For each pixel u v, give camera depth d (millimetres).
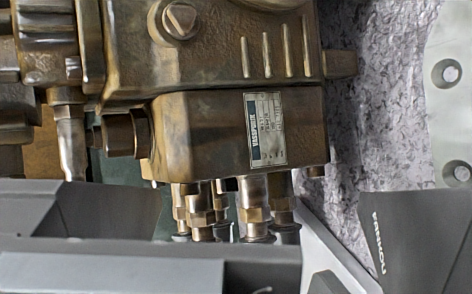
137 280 63
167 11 159
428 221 102
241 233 394
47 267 66
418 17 177
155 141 194
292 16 185
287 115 190
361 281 216
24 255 69
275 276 67
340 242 246
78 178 177
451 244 90
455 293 88
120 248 69
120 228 127
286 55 180
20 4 150
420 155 183
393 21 190
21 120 170
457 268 88
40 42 155
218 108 177
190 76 165
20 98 168
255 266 66
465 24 127
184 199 223
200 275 63
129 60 161
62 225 90
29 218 82
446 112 134
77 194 97
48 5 154
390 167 201
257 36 178
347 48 223
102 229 113
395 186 199
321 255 242
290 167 190
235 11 174
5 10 170
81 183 99
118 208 125
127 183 361
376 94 205
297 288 69
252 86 185
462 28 128
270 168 185
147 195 158
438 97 136
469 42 126
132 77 162
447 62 134
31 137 185
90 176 355
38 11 153
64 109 174
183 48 165
